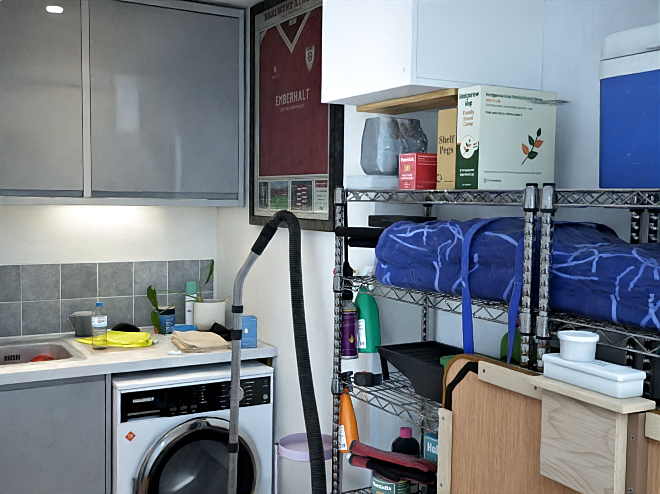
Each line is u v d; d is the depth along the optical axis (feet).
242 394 9.430
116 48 9.555
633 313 4.578
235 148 10.419
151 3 9.733
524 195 5.227
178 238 11.363
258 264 10.349
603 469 4.318
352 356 7.611
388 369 8.037
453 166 6.340
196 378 9.189
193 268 11.483
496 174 6.156
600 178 4.981
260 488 9.740
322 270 8.800
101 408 8.874
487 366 5.392
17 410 8.426
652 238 5.625
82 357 9.071
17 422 8.435
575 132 6.525
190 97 10.061
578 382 4.529
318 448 7.666
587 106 6.409
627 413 4.268
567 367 4.592
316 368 8.977
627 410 4.152
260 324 10.334
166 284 11.293
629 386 4.299
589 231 5.562
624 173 4.802
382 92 6.659
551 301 5.139
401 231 6.530
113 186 9.645
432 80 6.261
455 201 5.945
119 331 10.540
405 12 6.188
